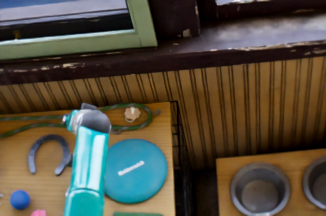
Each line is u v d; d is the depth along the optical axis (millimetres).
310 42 1933
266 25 1987
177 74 2164
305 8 1982
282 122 2432
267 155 2406
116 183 2020
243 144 2557
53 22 1922
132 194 1992
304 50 2031
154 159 2048
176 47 1990
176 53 1978
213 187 2681
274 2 1959
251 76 2178
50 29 1948
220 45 1971
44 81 2157
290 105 2330
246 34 1979
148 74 2169
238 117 2389
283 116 2394
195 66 2093
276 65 2129
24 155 2147
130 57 1994
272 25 1984
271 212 2274
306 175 2332
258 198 2380
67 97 2273
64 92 2248
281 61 2112
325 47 1946
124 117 2176
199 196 2667
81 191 1333
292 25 1973
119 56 2002
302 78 2191
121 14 1895
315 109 2355
